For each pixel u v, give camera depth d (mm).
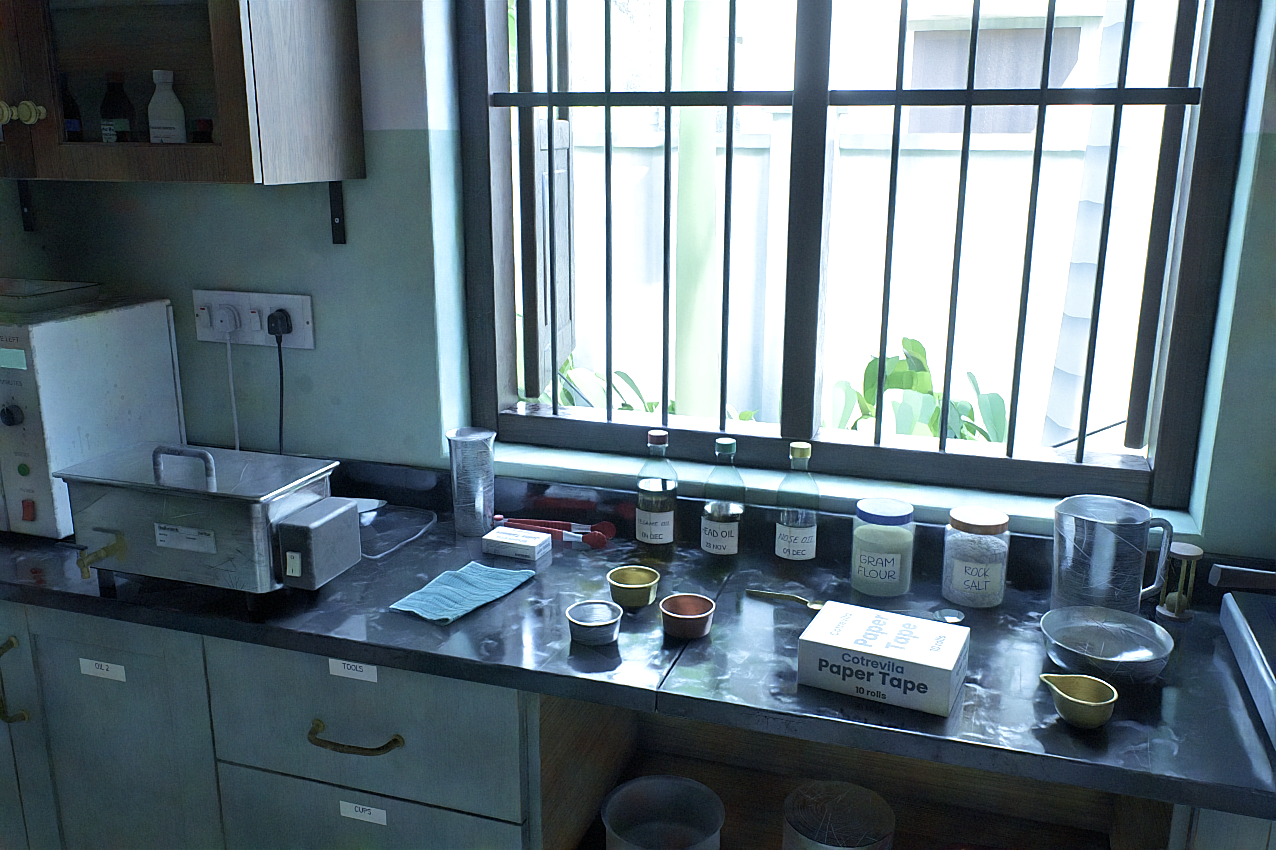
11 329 1642
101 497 1517
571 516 1814
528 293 1990
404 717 1471
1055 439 3305
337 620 1467
